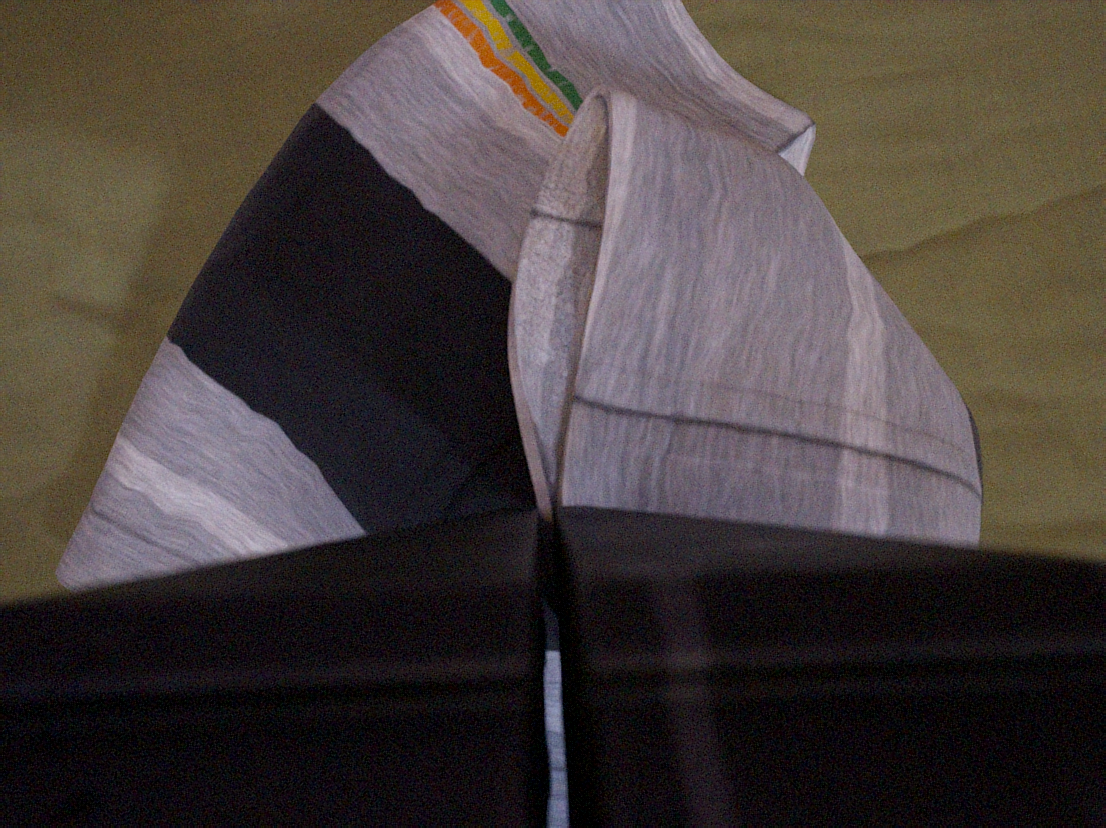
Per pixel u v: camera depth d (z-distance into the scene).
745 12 0.198
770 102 0.192
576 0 0.181
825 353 0.145
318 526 0.177
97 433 0.196
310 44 0.199
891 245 0.195
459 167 0.164
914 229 0.195
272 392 0.173
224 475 0.182
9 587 0.194
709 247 0.145
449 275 0.153
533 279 0.143
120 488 0.181
